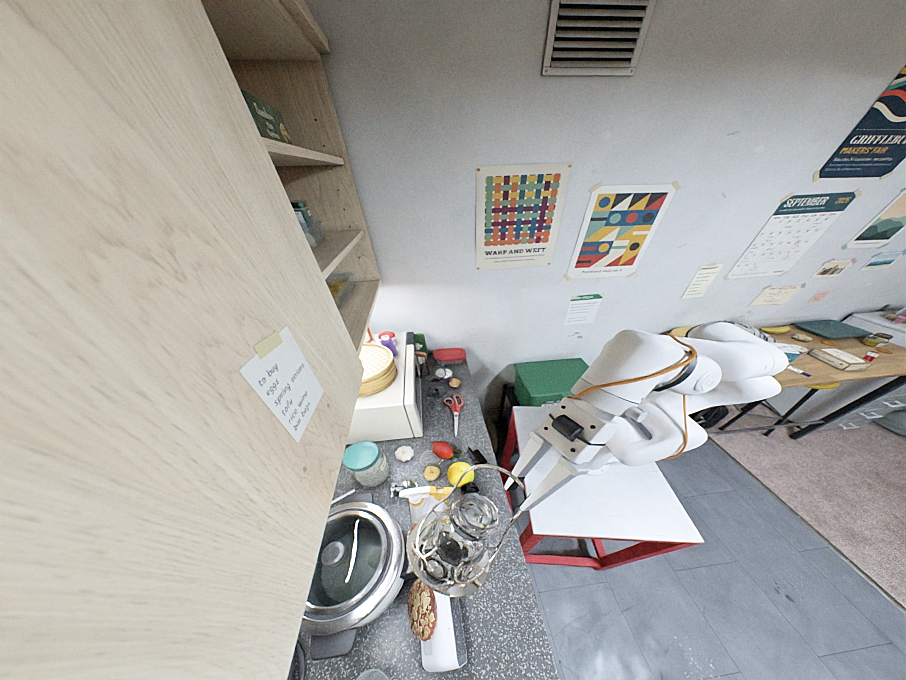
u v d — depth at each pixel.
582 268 1.103
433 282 1.073
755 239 1.096
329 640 0.449
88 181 0.128
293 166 0.741
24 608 0.093
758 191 0.958
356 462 0.692
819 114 0.810
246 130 0.259
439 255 0.994
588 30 0.634
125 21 0.156
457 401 1.060
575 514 0.725
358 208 0.834
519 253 1.023
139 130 0.155
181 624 0.143
